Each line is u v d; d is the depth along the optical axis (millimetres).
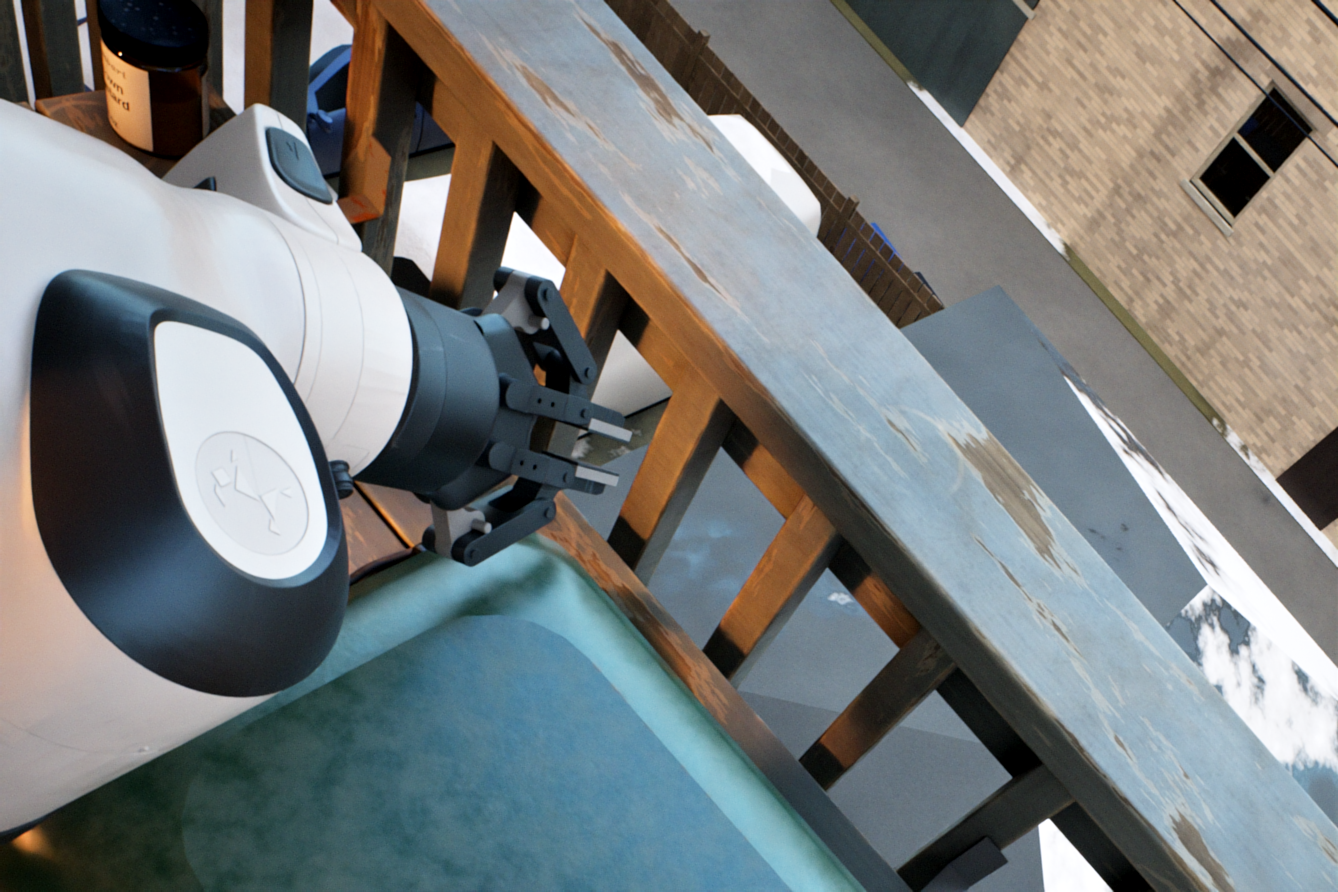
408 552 786
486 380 433
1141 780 727
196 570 268
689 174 763
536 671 520
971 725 866
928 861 926
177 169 389
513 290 473
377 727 474
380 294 378
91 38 1037
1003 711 736
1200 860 723
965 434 786
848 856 866
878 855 879
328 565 304
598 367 891
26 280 264
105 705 276
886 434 748
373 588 512
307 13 878
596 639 546
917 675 815
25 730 279
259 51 891
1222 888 722
